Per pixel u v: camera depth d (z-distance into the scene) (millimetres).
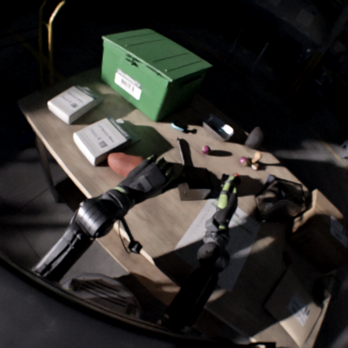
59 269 362
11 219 1198
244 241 679
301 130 3219
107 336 102
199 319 1080
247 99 3088
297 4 4113
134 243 445
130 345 103
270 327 525
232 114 2689
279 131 2893
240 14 5353
